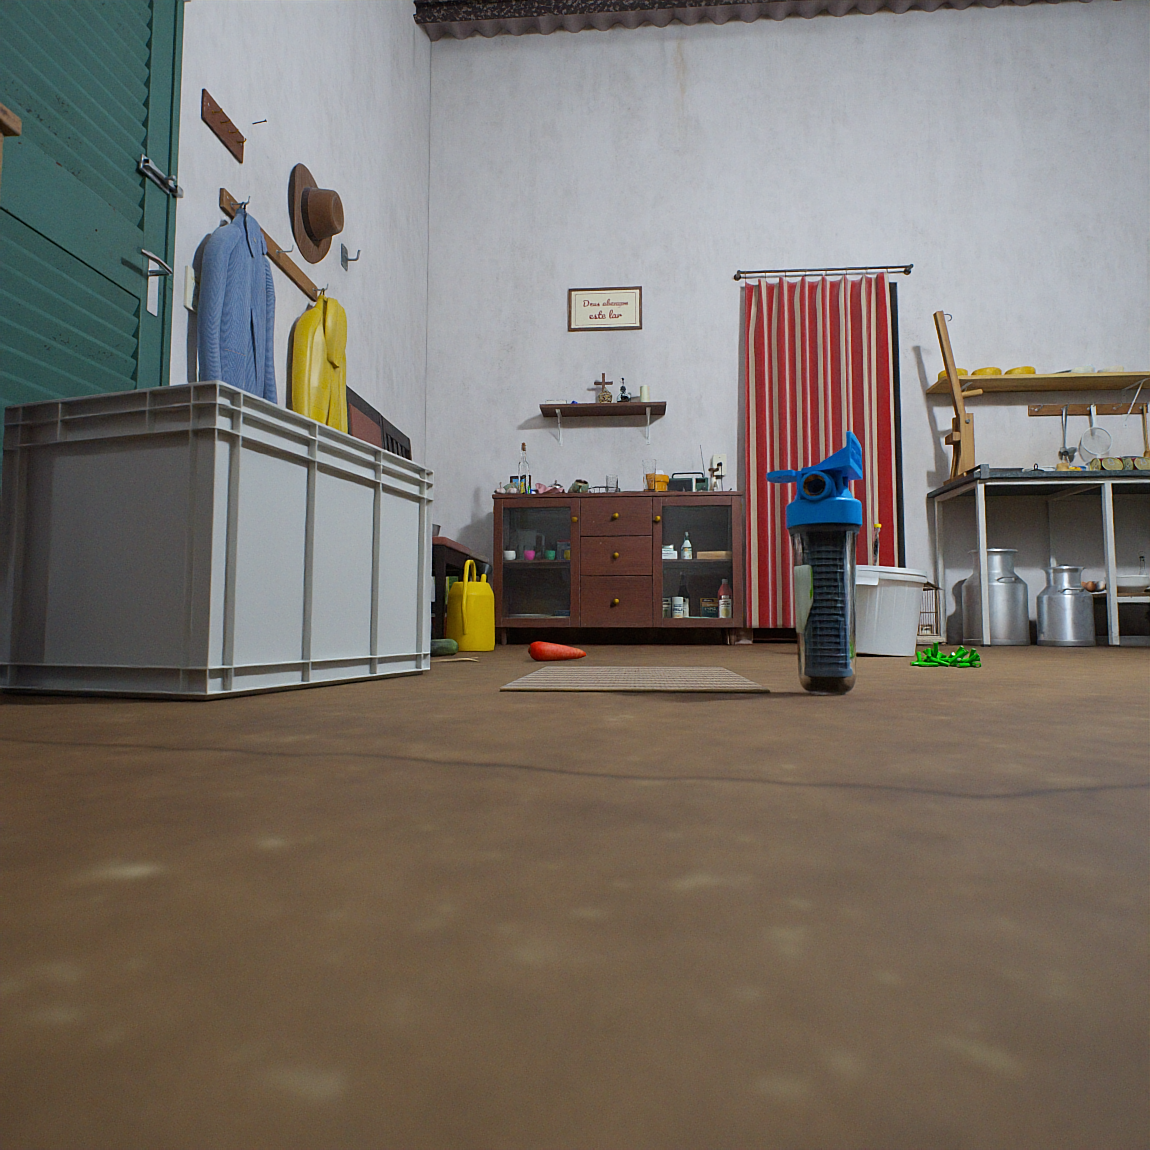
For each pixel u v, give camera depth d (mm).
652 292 4363
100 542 1025
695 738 641
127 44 1847
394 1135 141
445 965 212
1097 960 215
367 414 3254
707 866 299
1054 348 4168
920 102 4323
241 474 1021
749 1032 177
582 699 982
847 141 4339
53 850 320
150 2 1924
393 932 235
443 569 2928
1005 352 4187
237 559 1011
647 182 4412
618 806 399
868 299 4214
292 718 779
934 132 4304
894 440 4132
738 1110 149
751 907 256
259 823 364
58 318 1626
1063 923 242
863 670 1629
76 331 1658
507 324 4416
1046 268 4202
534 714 815
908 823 365
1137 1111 148
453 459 4383
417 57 4292
